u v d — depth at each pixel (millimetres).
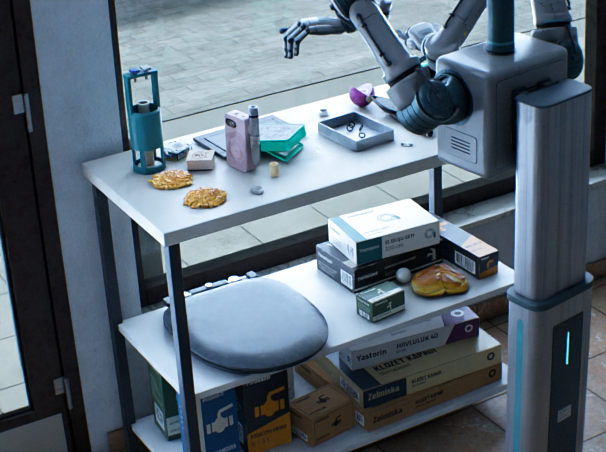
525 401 3177
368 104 3811
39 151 3538
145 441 3822
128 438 3907
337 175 3426
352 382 3818
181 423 3662
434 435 3982
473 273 3890
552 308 3079
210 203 3299
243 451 3752
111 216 3717
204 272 4044
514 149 3021
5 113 3459
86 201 3663
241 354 3503
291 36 3313
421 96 2917
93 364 3851
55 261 3673
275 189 3371
